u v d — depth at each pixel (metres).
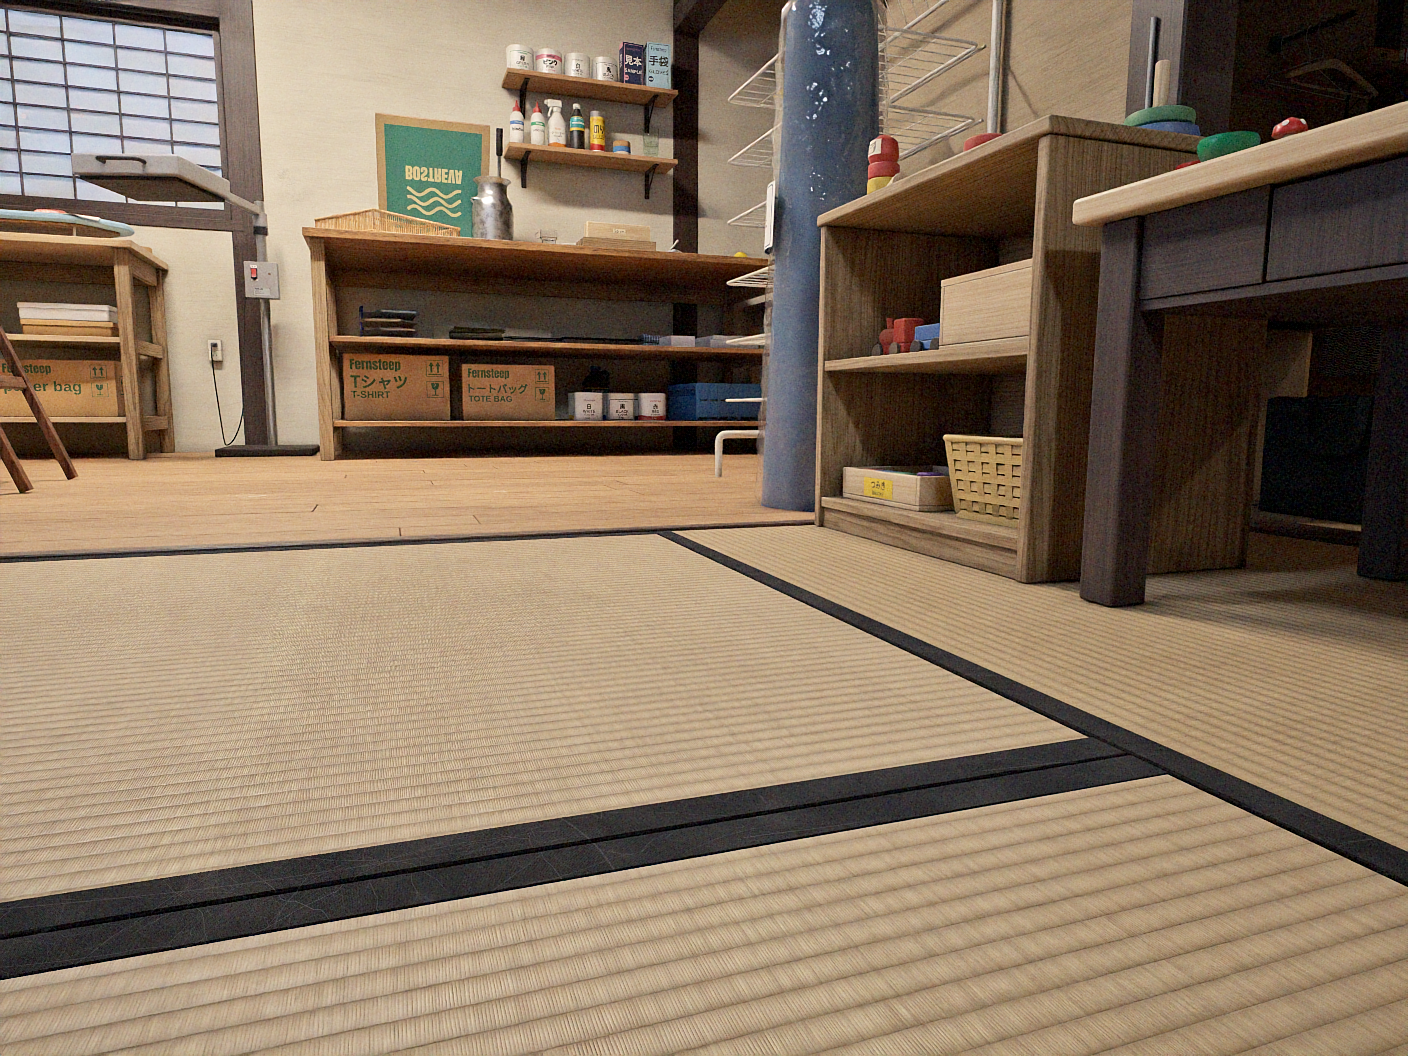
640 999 0.290
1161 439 1.025
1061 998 0.292
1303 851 0.391
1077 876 0.369
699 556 1.161
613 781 0.460
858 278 1.420
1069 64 1.802
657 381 4.315
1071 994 0.294
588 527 1.431
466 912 0.340
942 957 0.314
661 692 0.604
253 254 3.654
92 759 0.484
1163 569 1.052
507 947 0.318
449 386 3.744
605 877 0.366
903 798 0.440
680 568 1.073
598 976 0.302
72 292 3.464
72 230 3.151
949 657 0.691
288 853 0.384
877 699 0.592
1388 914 0.342
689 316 4.323
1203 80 1.567
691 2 3.881
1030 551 0.981
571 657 0.688
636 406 3.783
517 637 0.746
